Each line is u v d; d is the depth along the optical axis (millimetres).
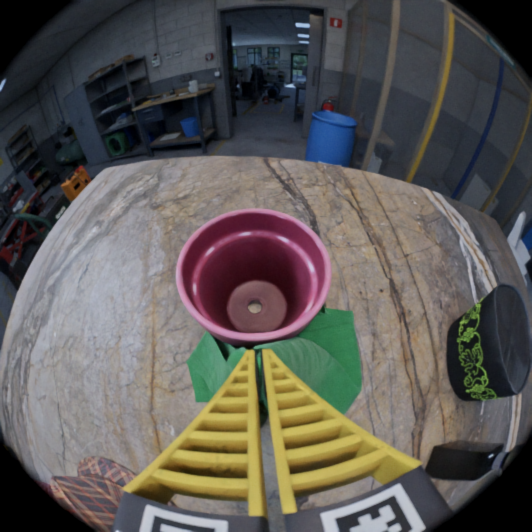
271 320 257
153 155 2589
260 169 494
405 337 240
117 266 320
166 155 2563
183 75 1889
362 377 214
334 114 1354
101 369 206
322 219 383
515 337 106
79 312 258
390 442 149
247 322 255
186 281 176
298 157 2353
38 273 302
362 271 312
